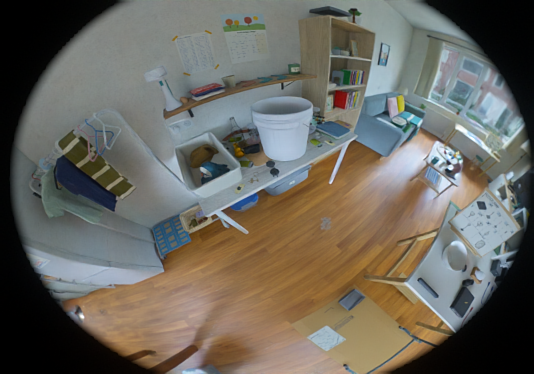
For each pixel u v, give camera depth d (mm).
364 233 1212
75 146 333
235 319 777
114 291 795
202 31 452
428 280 331
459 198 1168
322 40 638
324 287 936
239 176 768
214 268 1130
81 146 360
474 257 279
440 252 400
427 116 2068
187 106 627
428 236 701
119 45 263
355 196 1498
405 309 581
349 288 886
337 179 1679
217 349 517
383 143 1571
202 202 735
